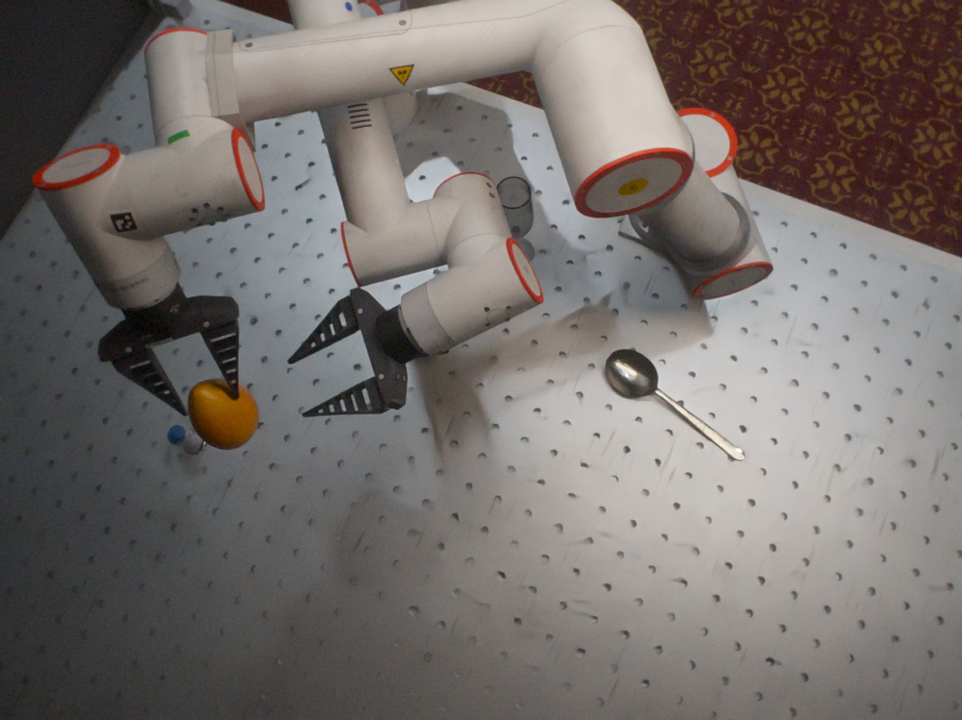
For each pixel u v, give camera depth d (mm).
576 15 705
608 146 666
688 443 1177
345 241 838
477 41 723
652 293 1251
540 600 1131
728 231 956
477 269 783
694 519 1145
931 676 1056
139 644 1161
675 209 820
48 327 1326
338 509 1194
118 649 1161
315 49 704
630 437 1188
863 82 2315
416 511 1183
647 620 1110
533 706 1090
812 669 1073
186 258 1341
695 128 1077
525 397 1220
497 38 725
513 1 727
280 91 711
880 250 1239
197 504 1215
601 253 1278
